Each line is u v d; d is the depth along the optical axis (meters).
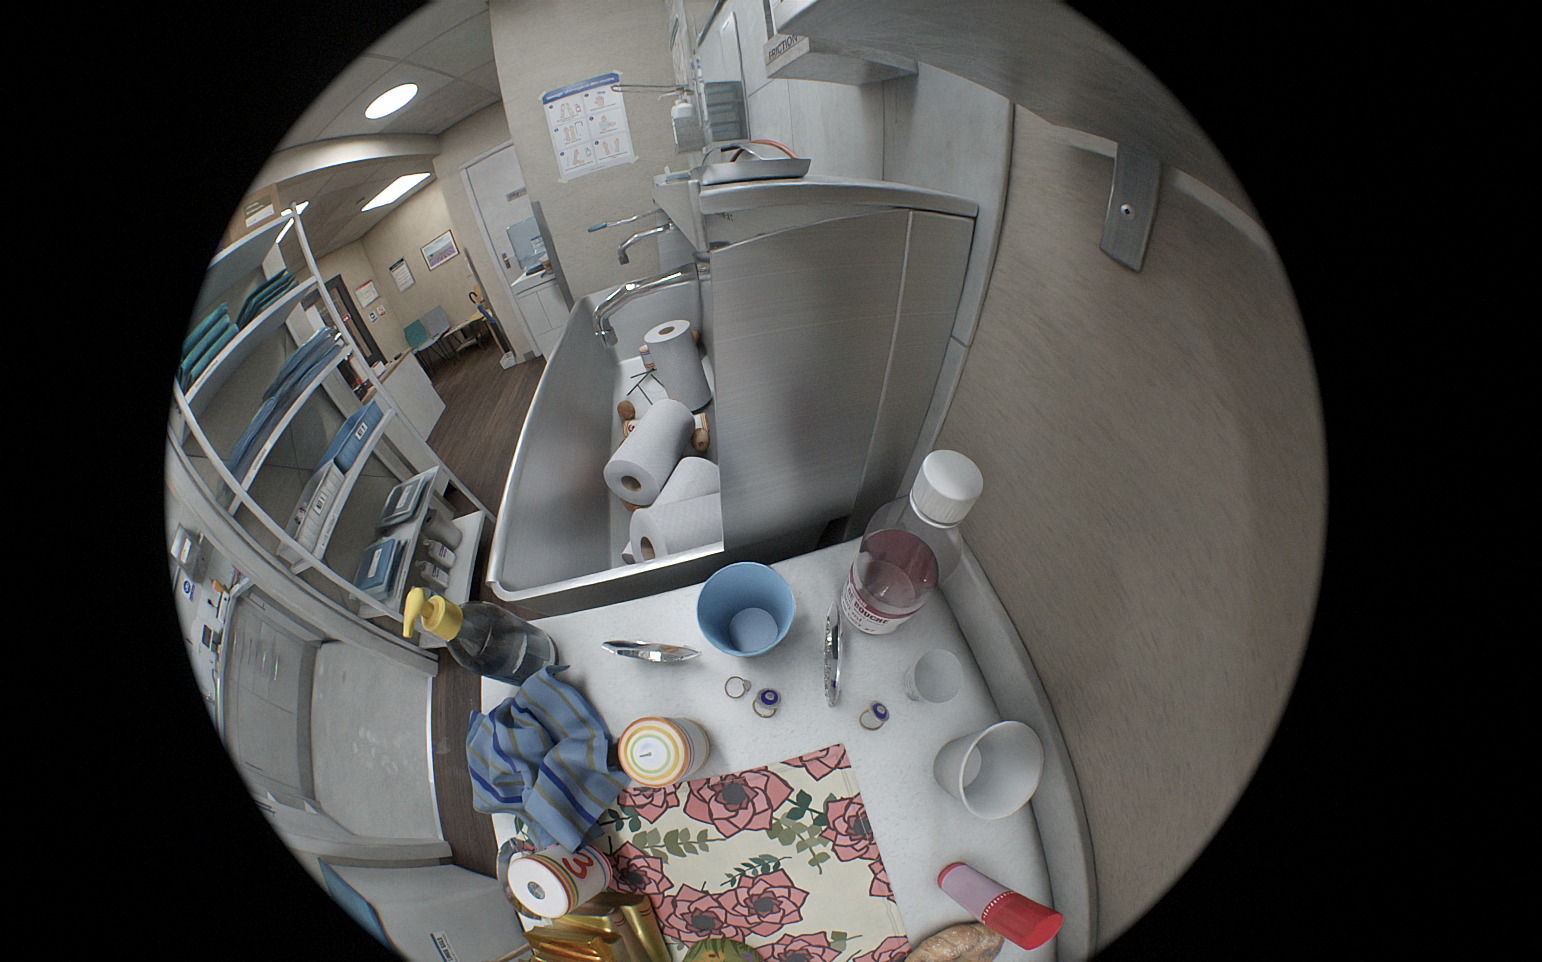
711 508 0.489
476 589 1.311
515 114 0.547
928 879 0.126
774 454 0.254
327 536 0.505
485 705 0.245
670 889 0.144
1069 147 0.054
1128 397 0.092
